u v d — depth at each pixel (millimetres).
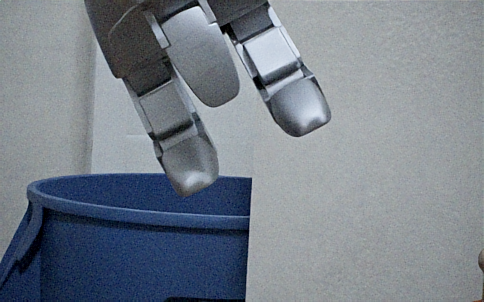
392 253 845
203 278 1420
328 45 892
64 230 1507
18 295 1579
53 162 2426
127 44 473
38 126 2385
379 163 854
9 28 2302
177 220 1403
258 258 956
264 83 470
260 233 953
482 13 780
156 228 1421
